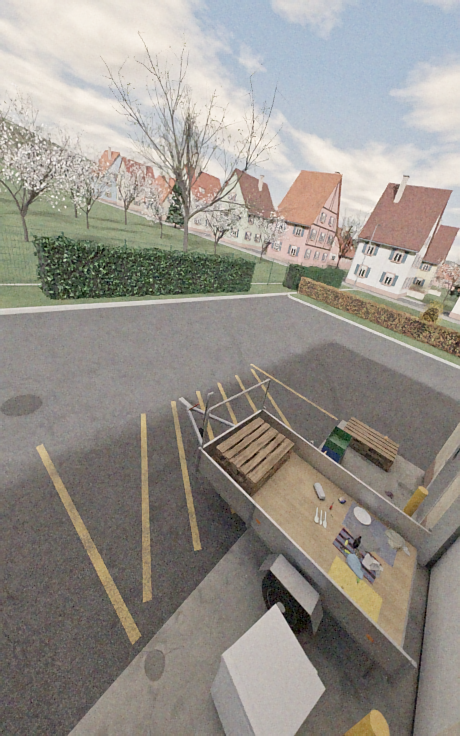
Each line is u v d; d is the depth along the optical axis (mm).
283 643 2273
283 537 3076
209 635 2898
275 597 3027
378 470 5798
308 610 2684
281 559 3045
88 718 2273
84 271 9630
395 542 3628
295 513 3702
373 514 3992
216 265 14536
